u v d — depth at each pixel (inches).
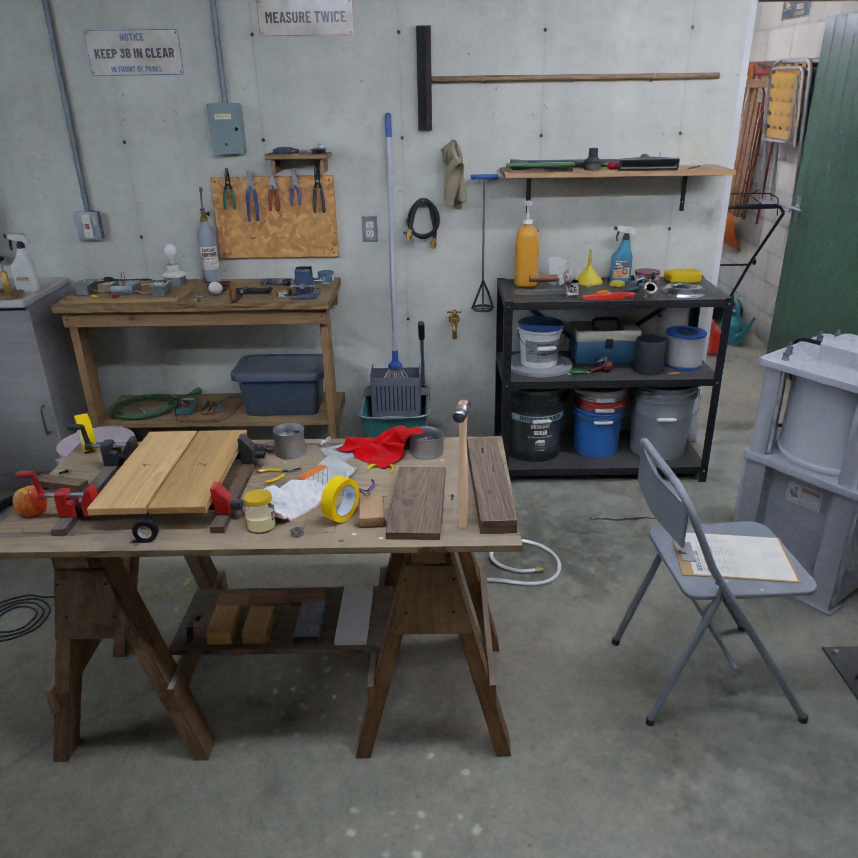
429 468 81.74
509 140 129.55
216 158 130.64
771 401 103.05
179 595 110.37
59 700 79.45
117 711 90.01
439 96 126.58
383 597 90.31
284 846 73.73
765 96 198.37
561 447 145.97
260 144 129.70
